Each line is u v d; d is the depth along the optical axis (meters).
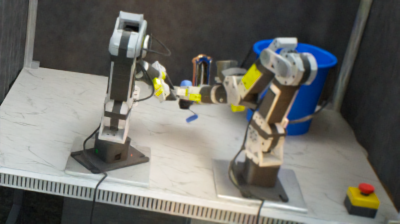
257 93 2.021
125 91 1.965
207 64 2.523
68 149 2.138
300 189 2.013
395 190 1.995
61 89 2.595
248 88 1.971
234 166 2.067
